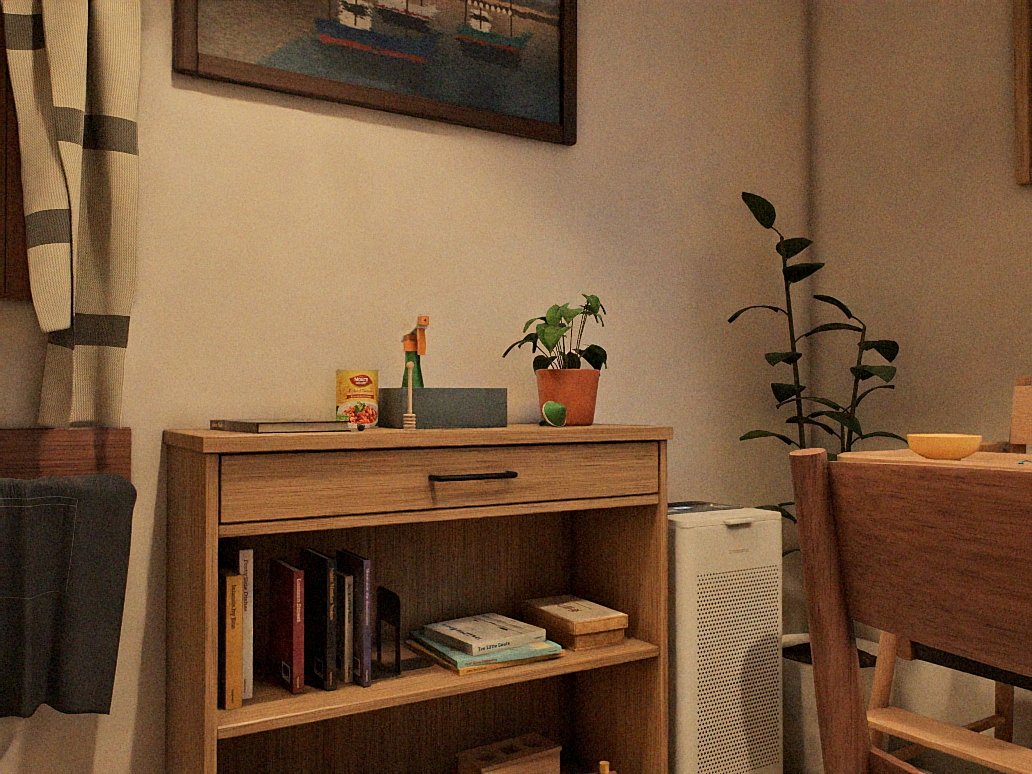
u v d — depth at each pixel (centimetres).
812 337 229.0
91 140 136.9
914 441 141.6
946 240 197.4
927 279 201.3
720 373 213.1
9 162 135.7
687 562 168.2
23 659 128.4
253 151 156.7
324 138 163.4
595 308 168.4
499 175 182.4
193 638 129.0
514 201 184.1
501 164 182.7
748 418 217.7
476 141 179.7
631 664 171.4
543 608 170.8
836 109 223.1
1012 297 184.7
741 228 217.3
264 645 155.7
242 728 125.5
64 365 133.5
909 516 52.9
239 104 155.6
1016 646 47.6
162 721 147.9
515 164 184.4
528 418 185.2
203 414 151.8
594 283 194.4
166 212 149.2
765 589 177.7
